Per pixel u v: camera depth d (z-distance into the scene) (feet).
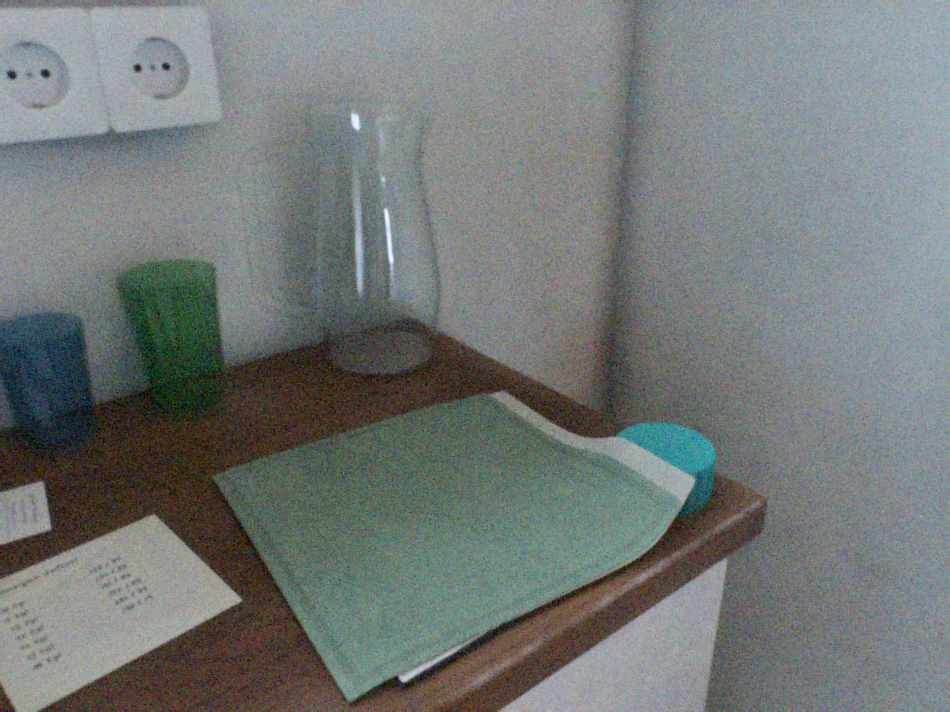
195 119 1.788
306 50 2.032
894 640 2.566
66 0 1.670
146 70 1.744
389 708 1.118
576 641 1.295
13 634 1.255
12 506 1.570
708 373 2.876
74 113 1.631
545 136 2.642
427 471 1.649
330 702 1.129
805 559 2.758
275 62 1.992
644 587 1.380
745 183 2.549
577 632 1.288
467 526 1.476
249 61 1.951
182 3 1.813
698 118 2.622
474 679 1.168
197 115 1.787
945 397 2.230
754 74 2.424
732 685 3.209
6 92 1.595
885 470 2.432
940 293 2.166
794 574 2.813
